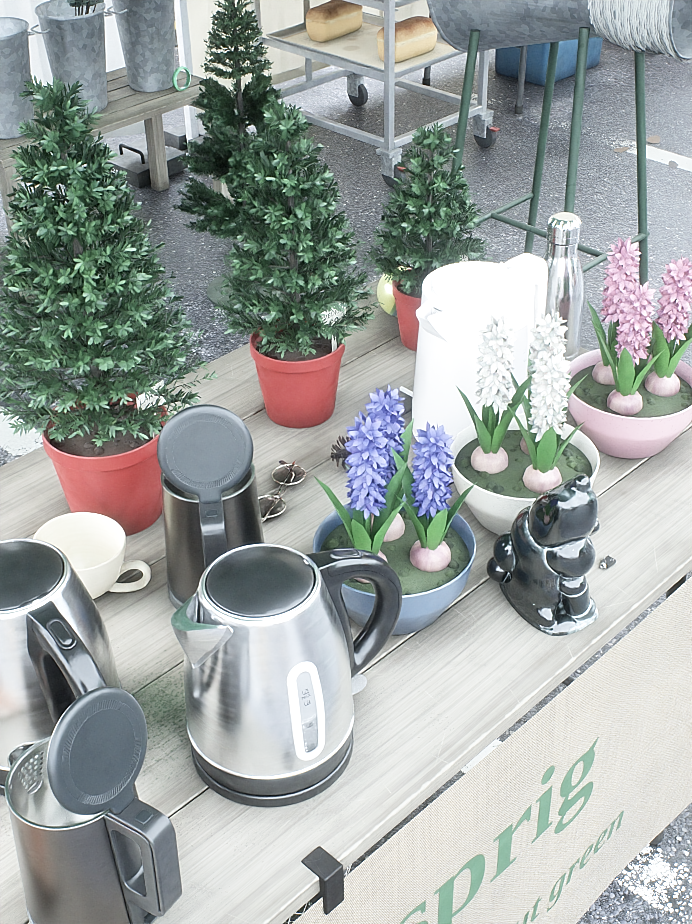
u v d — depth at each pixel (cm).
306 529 152.1
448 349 154.8
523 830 140.3
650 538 149.6
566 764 142.0
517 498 142.2
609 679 141.7
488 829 133.3
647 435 156.9
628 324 152.3
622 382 156.2
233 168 327.0
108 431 138.1
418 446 127.5
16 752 104.3
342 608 116.9
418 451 126.7
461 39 308.9
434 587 132.6
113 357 136.3
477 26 301.3
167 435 125.8
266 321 159.2
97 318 139.6
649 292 150.0
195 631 108.7
